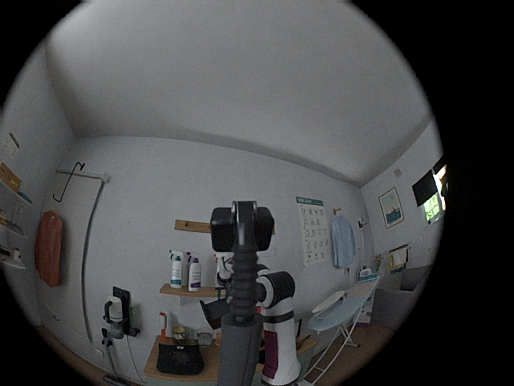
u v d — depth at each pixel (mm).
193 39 445
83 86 507
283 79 646
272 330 129
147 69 593
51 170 654
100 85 580
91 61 351
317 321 419
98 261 603
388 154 816
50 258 328
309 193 1290
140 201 891
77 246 560
